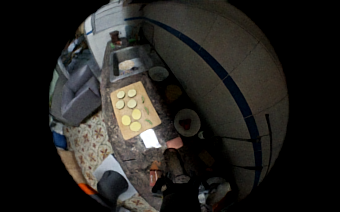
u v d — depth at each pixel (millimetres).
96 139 967
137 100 465
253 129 203
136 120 418
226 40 185
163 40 556
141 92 492
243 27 86
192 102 571
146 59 779
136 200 643
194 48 347
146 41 827
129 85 494
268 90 117
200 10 163
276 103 90
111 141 355
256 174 124
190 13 214
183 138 453
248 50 131
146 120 422
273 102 103
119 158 329
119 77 523
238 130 282
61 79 406
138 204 592
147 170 338
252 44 103
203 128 505
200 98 478
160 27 490
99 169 343
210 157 412
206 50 293
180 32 361
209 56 297
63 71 444
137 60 866
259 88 152
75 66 1363
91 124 1034
